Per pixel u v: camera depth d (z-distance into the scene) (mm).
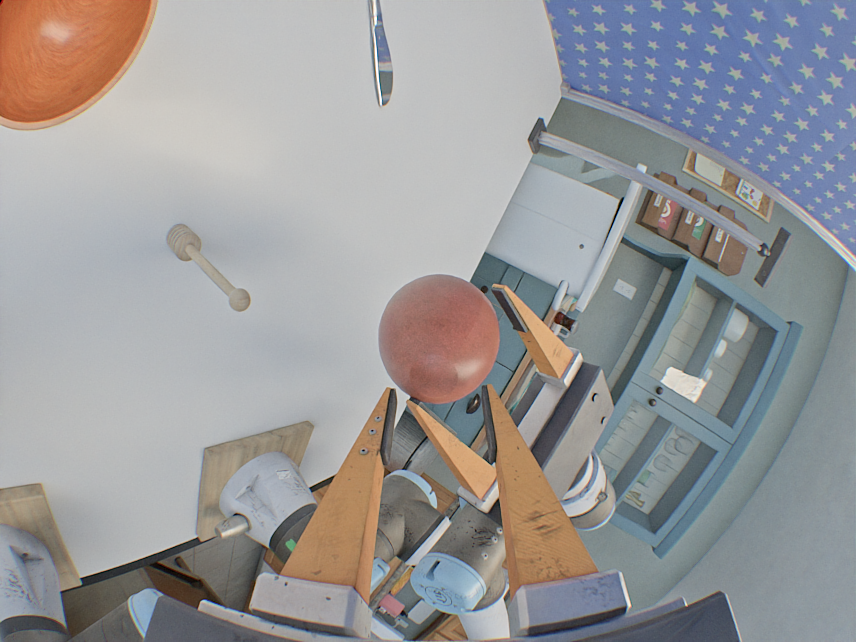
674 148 1488
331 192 310
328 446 567
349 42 222
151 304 205
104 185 134
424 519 412
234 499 338
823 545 522
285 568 66
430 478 2056
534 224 803
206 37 134
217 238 233
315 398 464
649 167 1560
